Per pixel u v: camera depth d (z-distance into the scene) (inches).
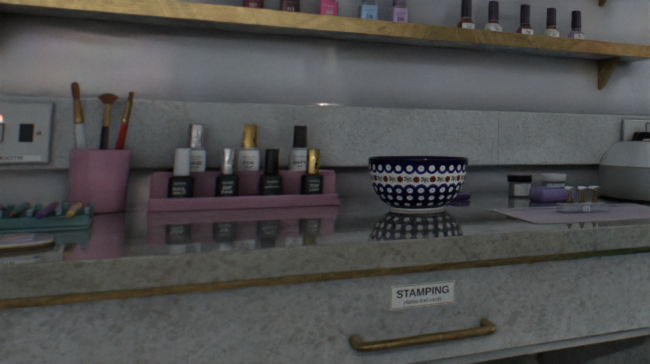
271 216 35.89
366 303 28.86
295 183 42.31
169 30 42.95
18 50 39.18
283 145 44.01
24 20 39.40
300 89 46.57
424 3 51.27
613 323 34.82
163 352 25.18
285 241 27.87
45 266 22.82
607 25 59.28
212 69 44.01
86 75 40.69
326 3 45.21
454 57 52.18
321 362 27.84
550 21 53.81
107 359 24.33
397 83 49.89
